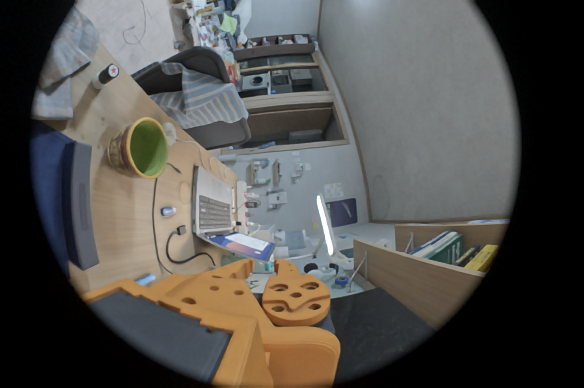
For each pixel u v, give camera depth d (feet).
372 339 0.302
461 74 1.489
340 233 5.688
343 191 7.165
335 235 5.515
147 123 0.612
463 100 1.611
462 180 1.758
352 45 6.392
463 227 0.740
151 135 0.696
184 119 1.317
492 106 0.920
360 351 0.250
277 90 15.242
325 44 10.187
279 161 7.780
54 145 0.190
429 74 2.482
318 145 8.116
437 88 2.336
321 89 13.829
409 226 1.784
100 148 0.442
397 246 1.986
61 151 0.222
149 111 0.852
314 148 8.140
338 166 7.672
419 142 3.384
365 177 7.224
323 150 8.061
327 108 9.618
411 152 3.798
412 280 0.693
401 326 0.302
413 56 2.860
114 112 0.536
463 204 1.630
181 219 1.087
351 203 6.885
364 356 0.212
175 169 1.128
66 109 0.230
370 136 6.578
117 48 1.713
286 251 2.917
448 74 1.857
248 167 8.006
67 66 0.193
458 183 1.872
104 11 1.038
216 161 2.085
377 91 5.391
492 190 0.940
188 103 0.983
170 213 0.935
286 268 0.250
